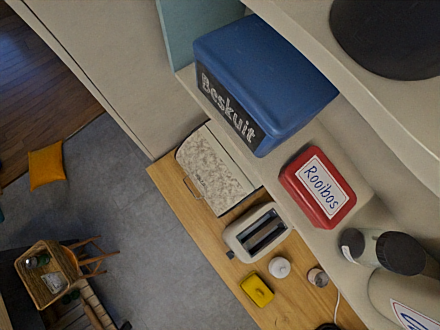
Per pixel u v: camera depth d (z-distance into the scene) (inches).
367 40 4.11
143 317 62.89
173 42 14.85
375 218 15.19
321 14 5.12
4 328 32.24
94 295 56.76
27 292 39.32
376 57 4.20
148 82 19.83
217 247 34.98
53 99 82.62
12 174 74.68
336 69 4.93
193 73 18.28
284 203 15.60
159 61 18.14
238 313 63.24
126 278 66.01
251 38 13.03
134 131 26.07
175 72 18.33
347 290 13.95
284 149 16.57
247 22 13.43
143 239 69.17
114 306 63.62
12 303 36.07
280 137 11.83
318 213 13.53
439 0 3.23
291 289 33.06
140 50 15.58
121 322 62.35
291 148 16.59
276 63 12.51
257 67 12.41
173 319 62.85
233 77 12.12
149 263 67.32
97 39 12.33
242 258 27.56
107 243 68.72
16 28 92.79
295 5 5.20
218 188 31.61
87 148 76.79
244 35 13.10
